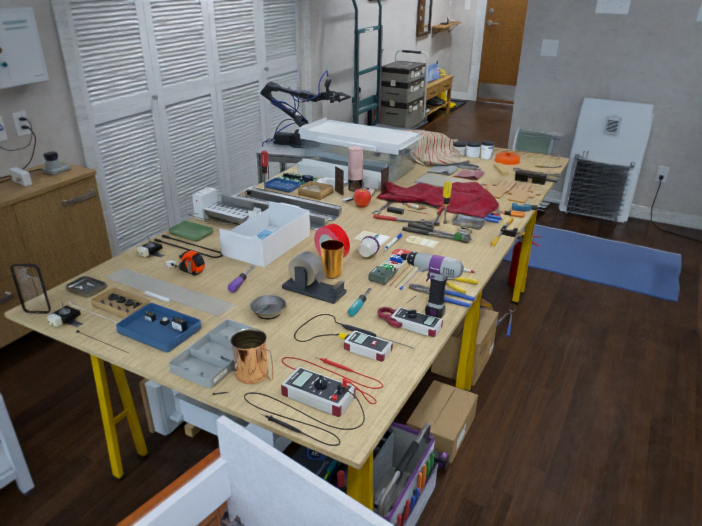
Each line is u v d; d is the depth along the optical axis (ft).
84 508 6.832
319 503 3.638
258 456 3.901
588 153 14.188
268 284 6.287
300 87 16.245
